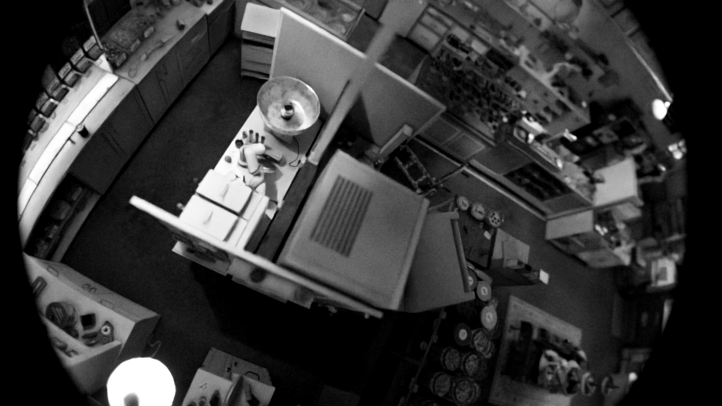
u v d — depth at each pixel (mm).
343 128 3030
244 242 1954
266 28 3078
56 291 1783
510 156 4168
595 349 4726
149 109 2863
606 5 3629
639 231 5505
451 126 4004
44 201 1915
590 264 4987
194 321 2832
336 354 3229
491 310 2879
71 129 2121
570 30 4164
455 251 2609
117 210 2843
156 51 2588
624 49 4061
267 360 2968
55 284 1793
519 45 4816
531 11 4295
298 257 1424
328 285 1650
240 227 1975
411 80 4074
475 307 2987
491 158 4363
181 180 3163
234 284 3069
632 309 5268
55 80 1723
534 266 4672
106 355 1623
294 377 3010
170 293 2824
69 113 2145
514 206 4876
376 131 2931
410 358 2997
